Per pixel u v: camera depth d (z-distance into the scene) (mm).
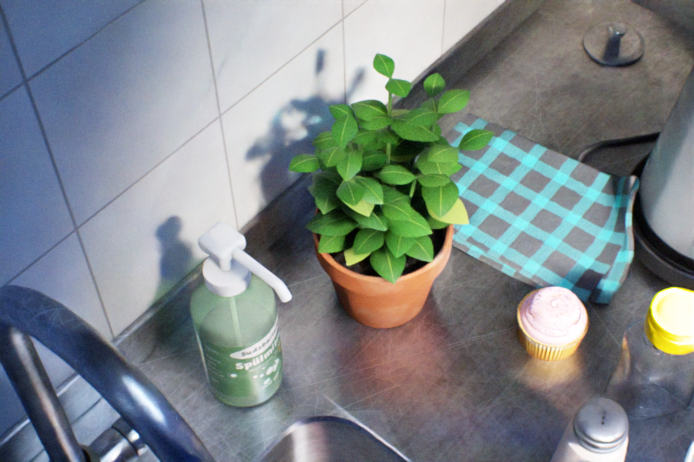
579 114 1146
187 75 815
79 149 764
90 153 775
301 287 1016
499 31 1198
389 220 852
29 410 733
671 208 973
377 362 965
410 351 972
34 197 753
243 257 797
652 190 995
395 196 871
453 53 1137
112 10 717
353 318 989
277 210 1018
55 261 808
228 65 849
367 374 958
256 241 1017
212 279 827
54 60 699
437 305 1001
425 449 913
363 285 904
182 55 798
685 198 953
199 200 917
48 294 822
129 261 883
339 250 895
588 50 1198
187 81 819
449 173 850
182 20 778
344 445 959
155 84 792
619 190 1047
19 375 696
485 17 1166
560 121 1140
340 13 937
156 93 798
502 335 980
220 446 918
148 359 971
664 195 977
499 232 1046
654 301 837
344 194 807
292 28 891
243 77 873
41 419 742
